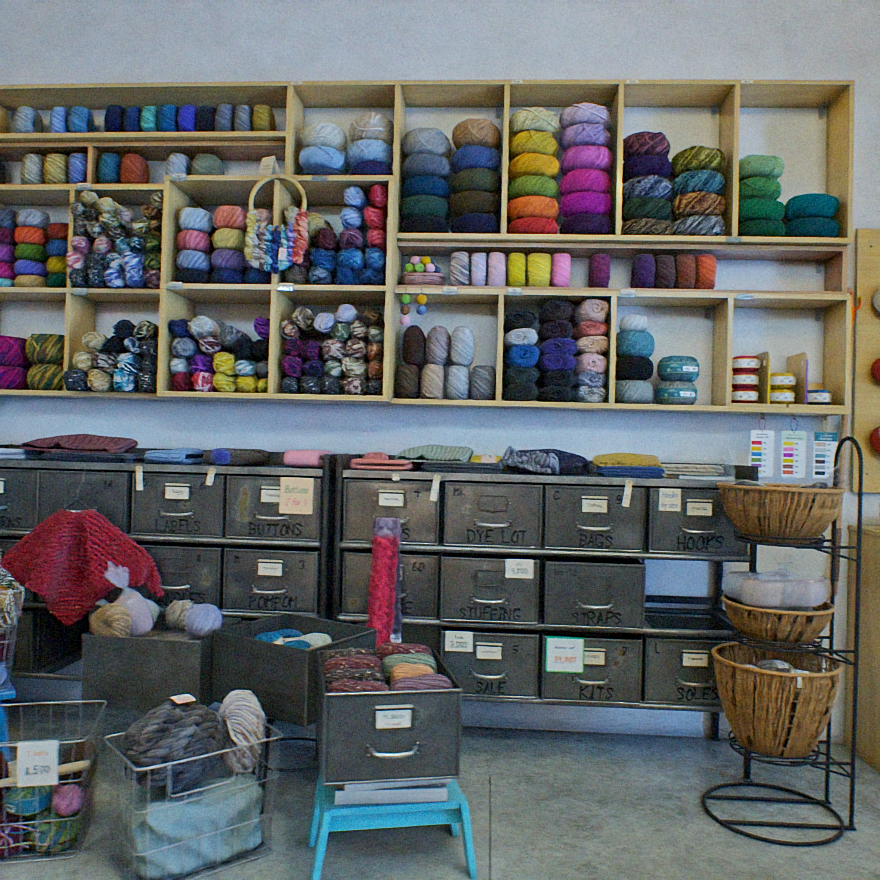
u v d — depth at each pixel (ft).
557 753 9.212
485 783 8.330
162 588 8.808
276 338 9.364
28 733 9.344
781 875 6.608
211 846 6.476
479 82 9.479
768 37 9.899
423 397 9.678
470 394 10.098
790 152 9.864
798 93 9.463
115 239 9.660
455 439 10.104
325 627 8.477
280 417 10.260
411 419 10.145
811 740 7.409
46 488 9.057
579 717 9.956
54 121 9.938
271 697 7.405
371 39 10.241
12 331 10.521
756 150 9.893
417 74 10.194
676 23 9.979
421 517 8.805
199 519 8.976
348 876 6.442
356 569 8.848
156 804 6.285
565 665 8.548
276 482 8.900
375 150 9.615
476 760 8.944
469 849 6.441
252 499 8.916
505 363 9.840
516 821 7.487
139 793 6.631
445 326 10.130
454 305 10.125
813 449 9.242
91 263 9.556
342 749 5.976
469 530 8.759
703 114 9.942
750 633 7.600
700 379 9.906
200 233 9.536
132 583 8.702
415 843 7.017
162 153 10.137
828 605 7.733
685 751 9.363
